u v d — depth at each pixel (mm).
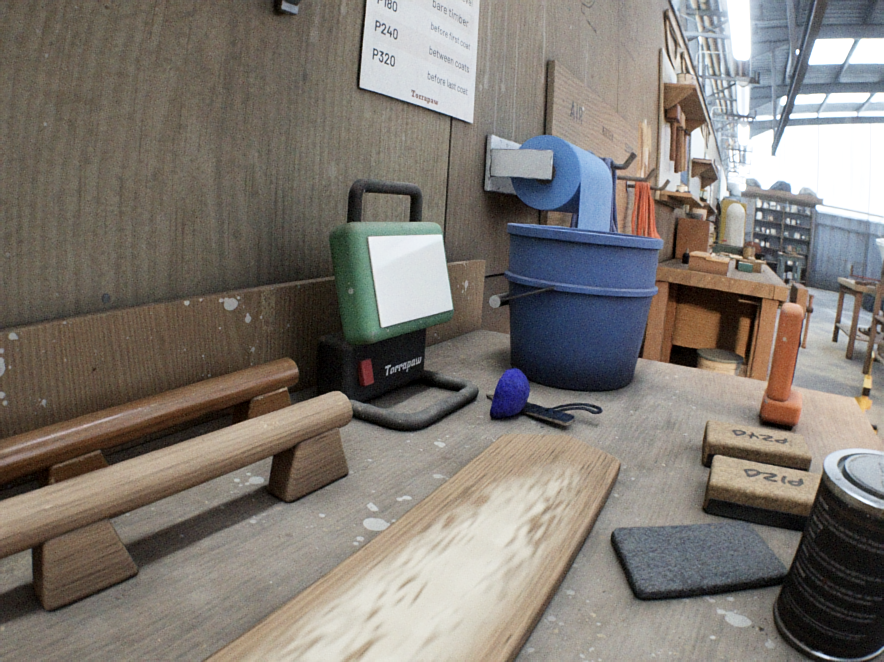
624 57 1772
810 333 6220
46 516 219
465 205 926
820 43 7582
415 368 658
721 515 379
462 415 581
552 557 307
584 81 1395
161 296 463
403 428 526
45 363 349
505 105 999
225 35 458
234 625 249
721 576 291
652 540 337
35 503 218
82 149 363
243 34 477
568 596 296
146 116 410
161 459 289
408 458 472
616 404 637
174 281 473
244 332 534
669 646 247
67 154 352
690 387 715
